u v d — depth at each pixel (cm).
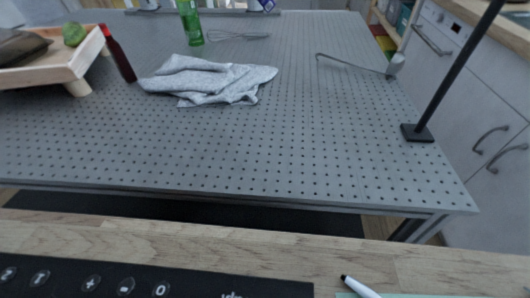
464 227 93.7
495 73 84.1
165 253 27.6
